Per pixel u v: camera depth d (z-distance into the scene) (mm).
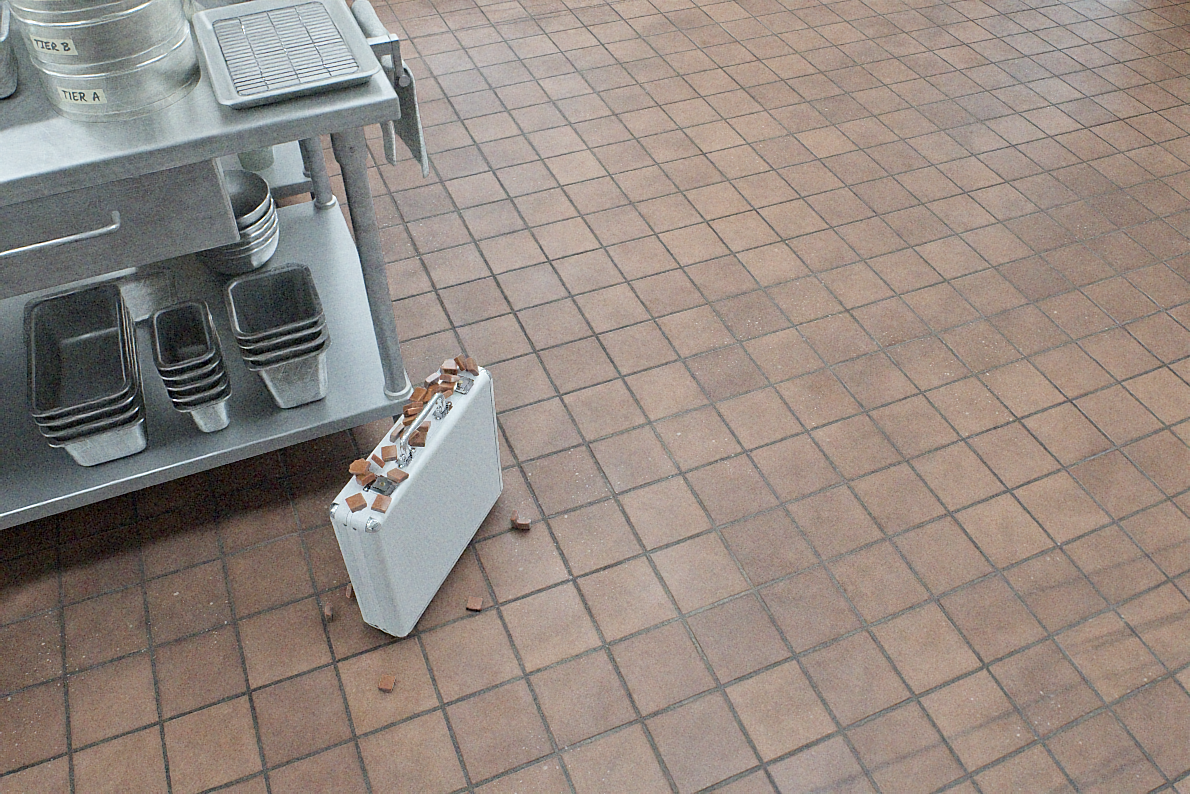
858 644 1778
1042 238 2657
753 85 3239
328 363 1932
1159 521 1976
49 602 1824
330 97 1371
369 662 1747
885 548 1929
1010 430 2153
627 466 2075
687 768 1614
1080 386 2252
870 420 2172
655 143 2976
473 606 1819
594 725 1667
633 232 2655
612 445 2116
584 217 2703
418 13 3615
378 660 1750
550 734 1655
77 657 1744
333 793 1579
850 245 2623
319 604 1831
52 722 1655
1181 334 2384
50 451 1765
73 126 1320
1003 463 2085
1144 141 3031
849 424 2163
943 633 1794
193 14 1530
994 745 1640
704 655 1762
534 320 2400
